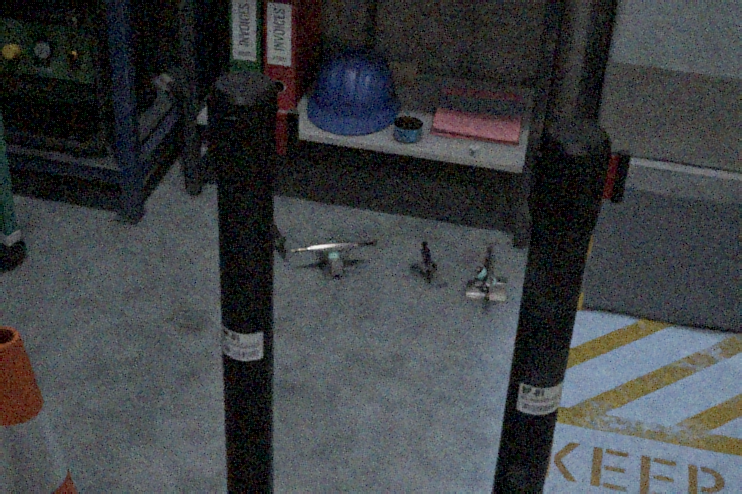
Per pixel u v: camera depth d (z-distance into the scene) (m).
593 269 2.612
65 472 1.616
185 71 2.629
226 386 1.402
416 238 2.703
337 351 2.335
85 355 2.284
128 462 2.041
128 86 2.506
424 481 2.039
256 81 1.200
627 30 2.896
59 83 2.696
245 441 1.436
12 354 1.473
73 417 2.131
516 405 1.313
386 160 3.010
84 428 2.108
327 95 2.678
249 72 1.217
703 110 2.964
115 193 2.806
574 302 1.230
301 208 2.790
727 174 3.031
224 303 1.331
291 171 2.937
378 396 2.225
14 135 2.679
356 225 2.737
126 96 2.519
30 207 2.734
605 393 2.265
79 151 2.657
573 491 2.036
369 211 2.793
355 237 2.693
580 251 1.189
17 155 2.680
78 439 2.083
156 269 2.545
